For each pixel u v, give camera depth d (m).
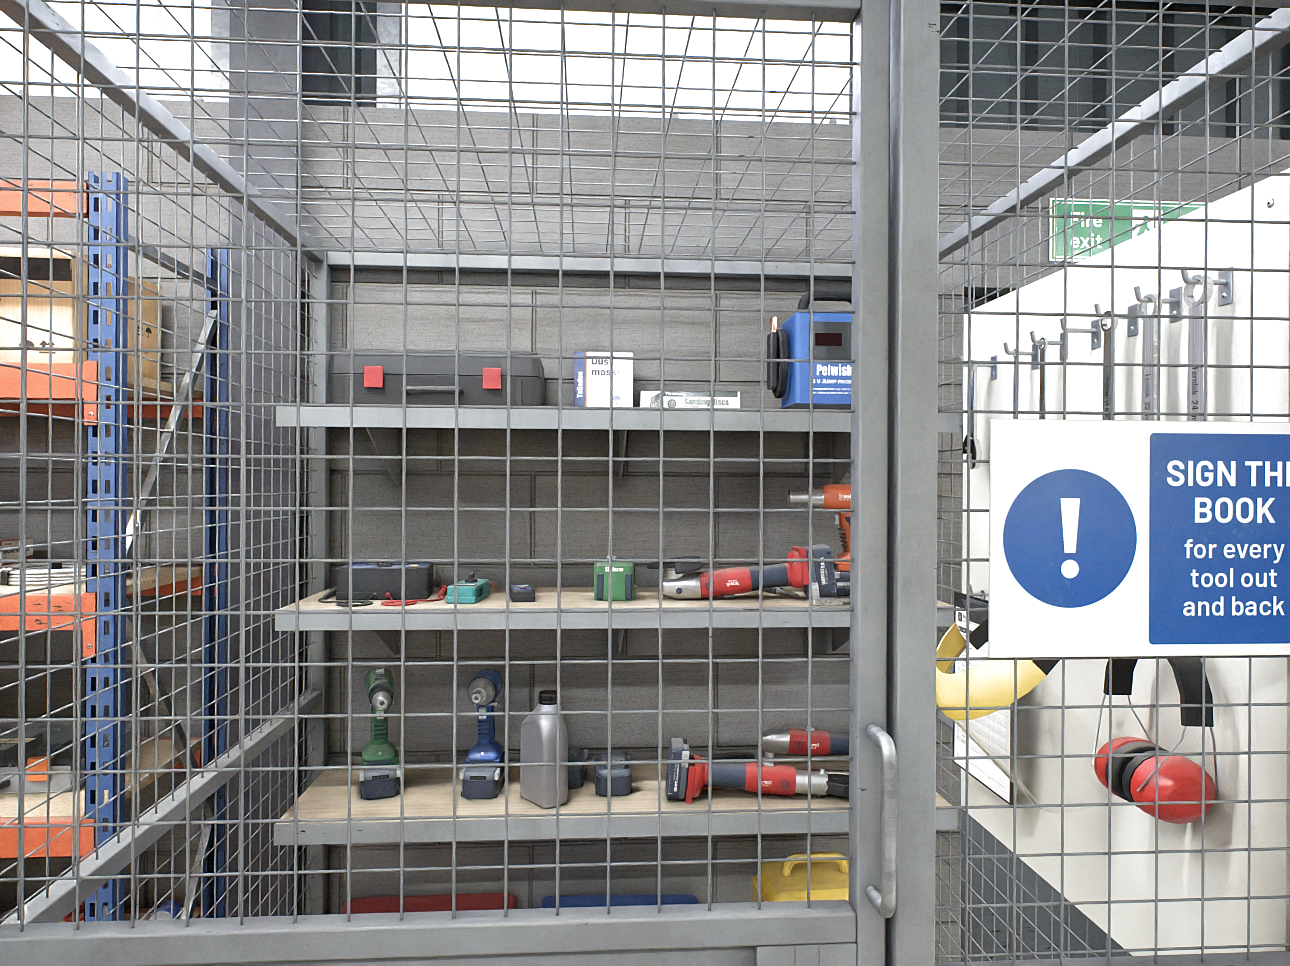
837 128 2.095
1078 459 0.850
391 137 2.020
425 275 2.025
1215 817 1.017
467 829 1.671
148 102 1.175
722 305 2.075
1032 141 2.130
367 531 2.016
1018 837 1.477
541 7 0.834
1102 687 1.240
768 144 2.083
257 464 1.901
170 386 1.798
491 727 1.849
